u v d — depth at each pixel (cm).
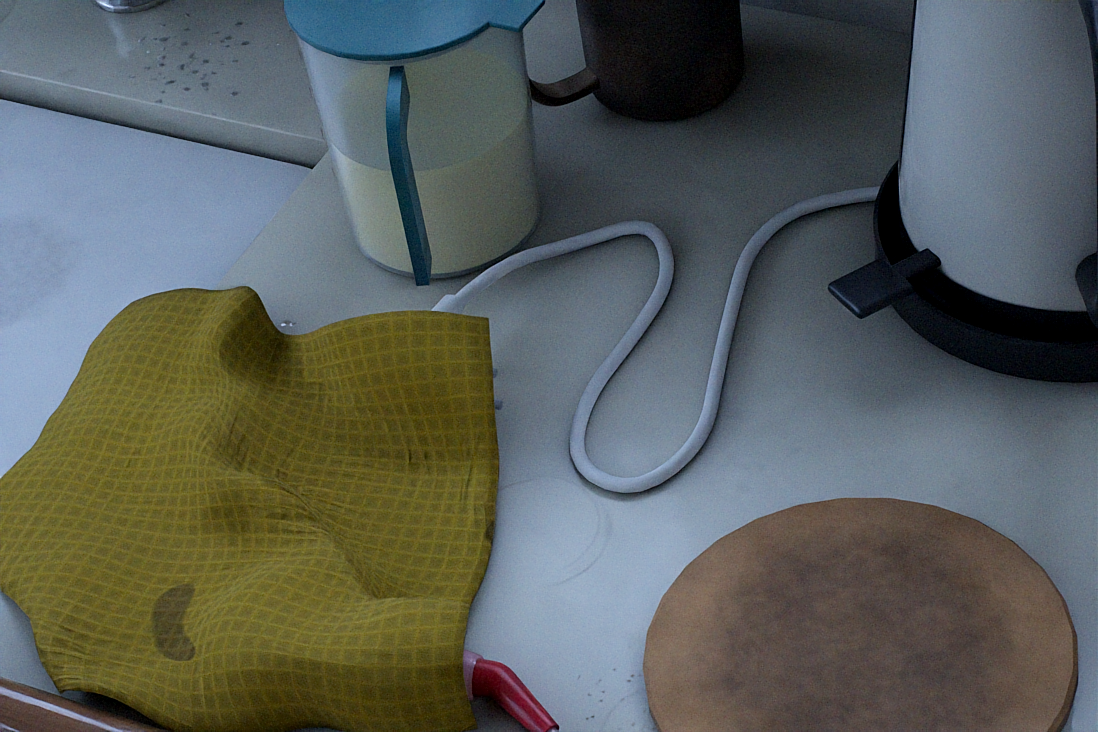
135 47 142.3
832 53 134.1
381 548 111.7
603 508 112.6
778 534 108.8
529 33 138.7
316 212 129.9
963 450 112.4
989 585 105.4
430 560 111.1
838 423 114.6
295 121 135.6
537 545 111.5
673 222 125.9
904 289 114.3
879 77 132.1
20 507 116.2
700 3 127.2
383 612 104.8
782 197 126.2
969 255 113.7
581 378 118.7
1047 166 108.9
